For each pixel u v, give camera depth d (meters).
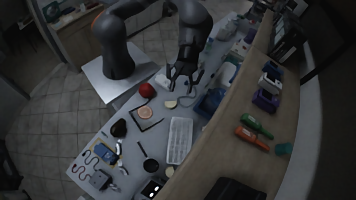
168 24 2.587
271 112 0.320
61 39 1.068
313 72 0.369
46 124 1.259
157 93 0.798
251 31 1.555
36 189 0.767
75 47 1.328
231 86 0.338
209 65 0.979
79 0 1.212
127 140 0.641
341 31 0.186
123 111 0.709
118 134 0.598
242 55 0.979
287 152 0.235
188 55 0.458
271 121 0.306
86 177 0.498
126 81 0.884
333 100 0.226
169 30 2.486
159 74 0.863
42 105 1.351
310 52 0.440
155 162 0.523
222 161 0.242
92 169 0.528
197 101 0.820
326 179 0.129
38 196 0.722
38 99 1.367
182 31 0.461
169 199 0.192
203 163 0.235
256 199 0.160
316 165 0.180
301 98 0.386
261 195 0.162
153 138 0.673
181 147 0.674
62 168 1.078
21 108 1.185
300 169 0.218
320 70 0.326
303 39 0.309
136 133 0.668
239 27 1.608
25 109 1.227
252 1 5.080
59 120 1.342
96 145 0.571
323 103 0.264
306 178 0.182
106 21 0.526
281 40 0.363
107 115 1.531
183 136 0.648
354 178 0.063
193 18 0.408
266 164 0.250
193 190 0.206
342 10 0.098
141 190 0.465
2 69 1.295
